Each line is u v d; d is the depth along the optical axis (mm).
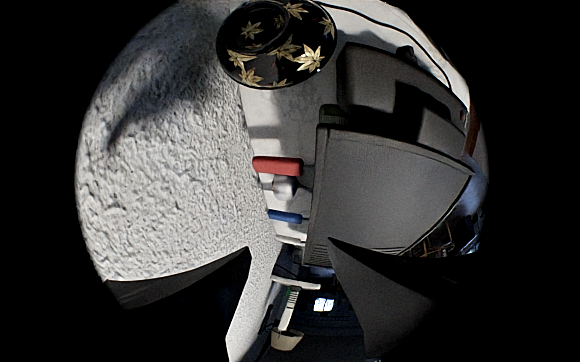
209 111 135
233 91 167
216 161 166
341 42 81
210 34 74
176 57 57
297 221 229
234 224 222
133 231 52
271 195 304
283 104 163
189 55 71
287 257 909
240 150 220
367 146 76
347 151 84
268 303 516
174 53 52
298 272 3797
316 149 84
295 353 895
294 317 4163
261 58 70
